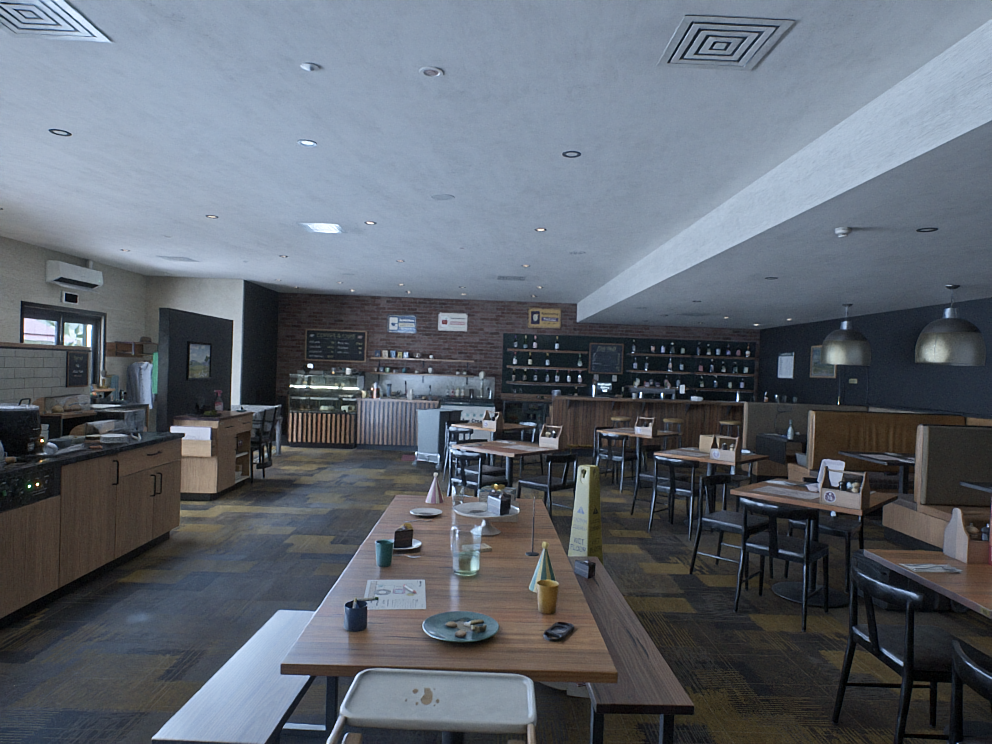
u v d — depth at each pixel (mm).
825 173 3852
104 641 3514
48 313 9388
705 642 3781
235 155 4699
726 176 4783
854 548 6018
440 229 6997
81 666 3224
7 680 3062
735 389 14142
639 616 4149
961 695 1988
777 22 2675
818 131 3852
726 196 5316
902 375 9370
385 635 1936
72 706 2857
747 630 3983
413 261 9226
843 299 8496
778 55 2961
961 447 5898
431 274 10477
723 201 5471
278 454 10529
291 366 14095
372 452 11354
